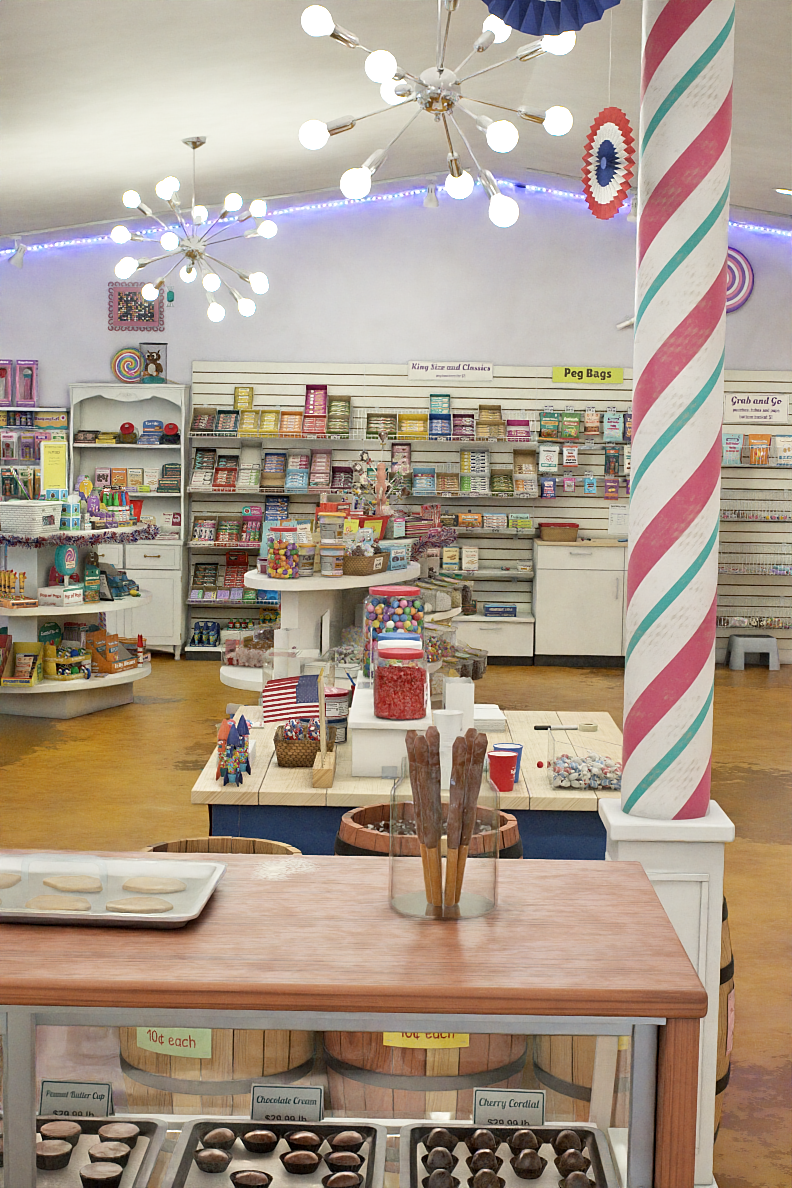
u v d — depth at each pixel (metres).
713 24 3.862
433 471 13.468
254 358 13.574
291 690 4.903
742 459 13.305
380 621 5.809
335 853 4.550
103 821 8.164
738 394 13.548
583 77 9.101
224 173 11.217
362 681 5.775
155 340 13.567
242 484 13.269
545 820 4.893
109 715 10.967
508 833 4.458
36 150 9.423
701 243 3.901
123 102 8.463
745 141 10.077
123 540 10.904
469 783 1.895
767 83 8.472
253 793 4.841
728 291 13.429
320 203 13.446
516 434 13.262
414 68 8.647
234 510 13.661
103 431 13.621
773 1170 4.490
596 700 11.857
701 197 3.891
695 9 3.852
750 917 6.771
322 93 8.964
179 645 13.385
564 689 12.308
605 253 13.485
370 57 4.976
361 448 13.612
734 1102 4.935
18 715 10.910
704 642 3.999
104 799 8.622
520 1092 1.989
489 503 13.643
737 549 13.662
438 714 4.889
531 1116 1.982
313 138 5.448
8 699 10.944
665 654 3.982
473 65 8.783
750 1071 5.172
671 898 4.012
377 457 13.617
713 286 3.924
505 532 13.358
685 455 3.939
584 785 4.928
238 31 7.315
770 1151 4.607
